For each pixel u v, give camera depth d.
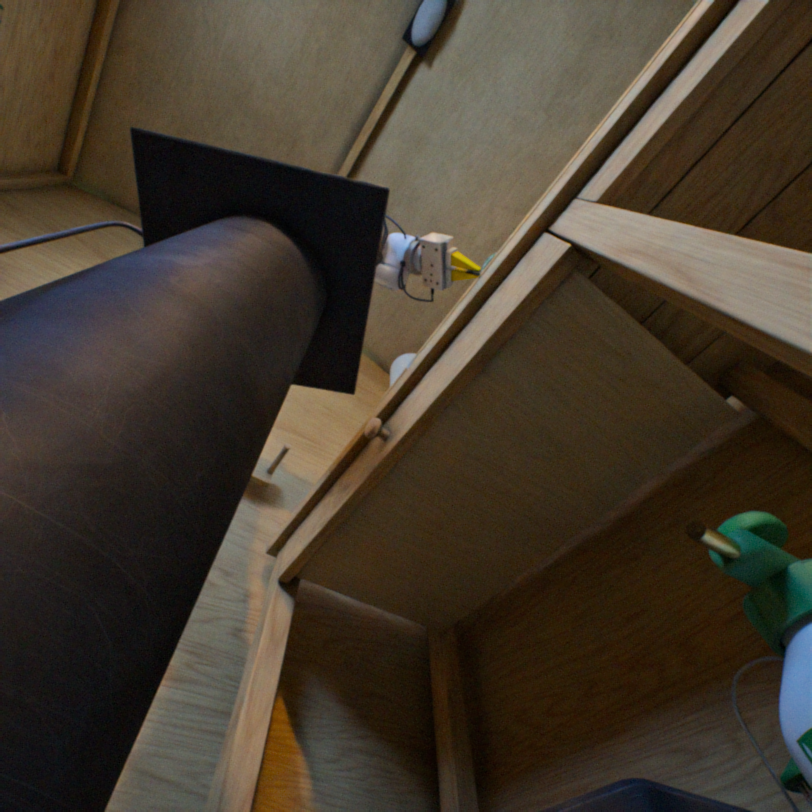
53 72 1.172
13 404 0.101
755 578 0.260
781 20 0.401
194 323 0.172
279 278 0.271
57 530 0.090
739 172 0.470
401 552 0.690
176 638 0.124
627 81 1.376
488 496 0.625
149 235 0.367
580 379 0.519
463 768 0.668
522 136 1.514
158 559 0.111
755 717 0.465
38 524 0.088
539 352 0.497
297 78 1.479
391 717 0.766
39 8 1.033
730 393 0.612
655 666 0.571
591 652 0.654
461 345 0.534
